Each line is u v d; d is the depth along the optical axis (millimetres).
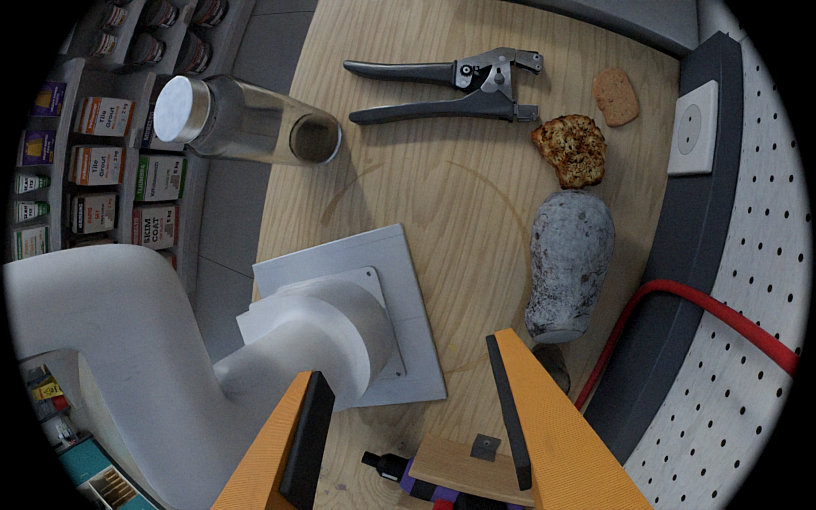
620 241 322
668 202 287
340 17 357
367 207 384
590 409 340
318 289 345
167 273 167
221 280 1580
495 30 319
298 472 53
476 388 384
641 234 314
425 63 325
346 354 318
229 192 1492
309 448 60
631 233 317
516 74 323
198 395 159
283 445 56
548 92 318
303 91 382
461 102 321
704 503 122
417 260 379
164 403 140
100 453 2571
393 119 350
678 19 254
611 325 336
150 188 1191
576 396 356
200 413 156
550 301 288
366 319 340
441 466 352
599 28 288
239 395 206
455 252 368
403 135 362
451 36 332
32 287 86
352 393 328
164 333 150
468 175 352
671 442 199
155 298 150
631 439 249
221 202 1513
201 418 155
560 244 270
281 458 53
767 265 146
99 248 134
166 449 136
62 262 107
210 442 155
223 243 1543
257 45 1352
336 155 384
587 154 300
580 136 298
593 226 260
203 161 1448
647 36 287
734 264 189
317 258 399
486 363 377
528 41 312
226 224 1522
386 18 345
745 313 162
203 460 148
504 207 348
